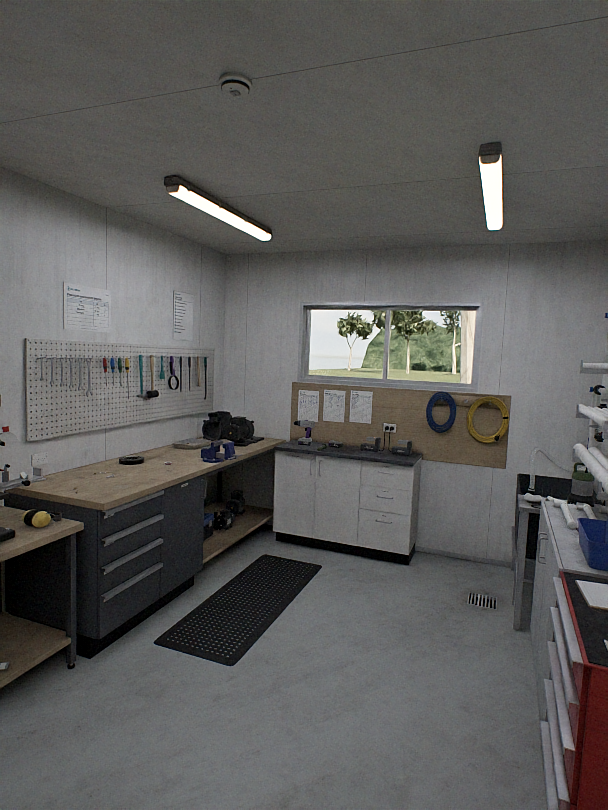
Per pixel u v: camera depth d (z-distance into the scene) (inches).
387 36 60.43
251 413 201.26
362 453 172.32
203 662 111.14
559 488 161.66
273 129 86.81
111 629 112.23
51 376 123.76
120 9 57.55
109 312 143.30
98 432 143.05
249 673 107.98
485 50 62.37
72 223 129.48
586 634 62.04
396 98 74.77
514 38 59.83
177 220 150.82
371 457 166.08
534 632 113.90
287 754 86.58
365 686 105.28
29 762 82.74
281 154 97.58
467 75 67.99
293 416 194.24
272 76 70.20
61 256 127.05
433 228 147.96
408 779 82.45
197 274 182.66
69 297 129.90
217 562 163.96
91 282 136.74
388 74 68.52
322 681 106.33
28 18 59.82
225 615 130.94
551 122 80.22
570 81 68.41
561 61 63.99
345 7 55.70
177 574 134.54
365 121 82.47
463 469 173.20
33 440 123.25
